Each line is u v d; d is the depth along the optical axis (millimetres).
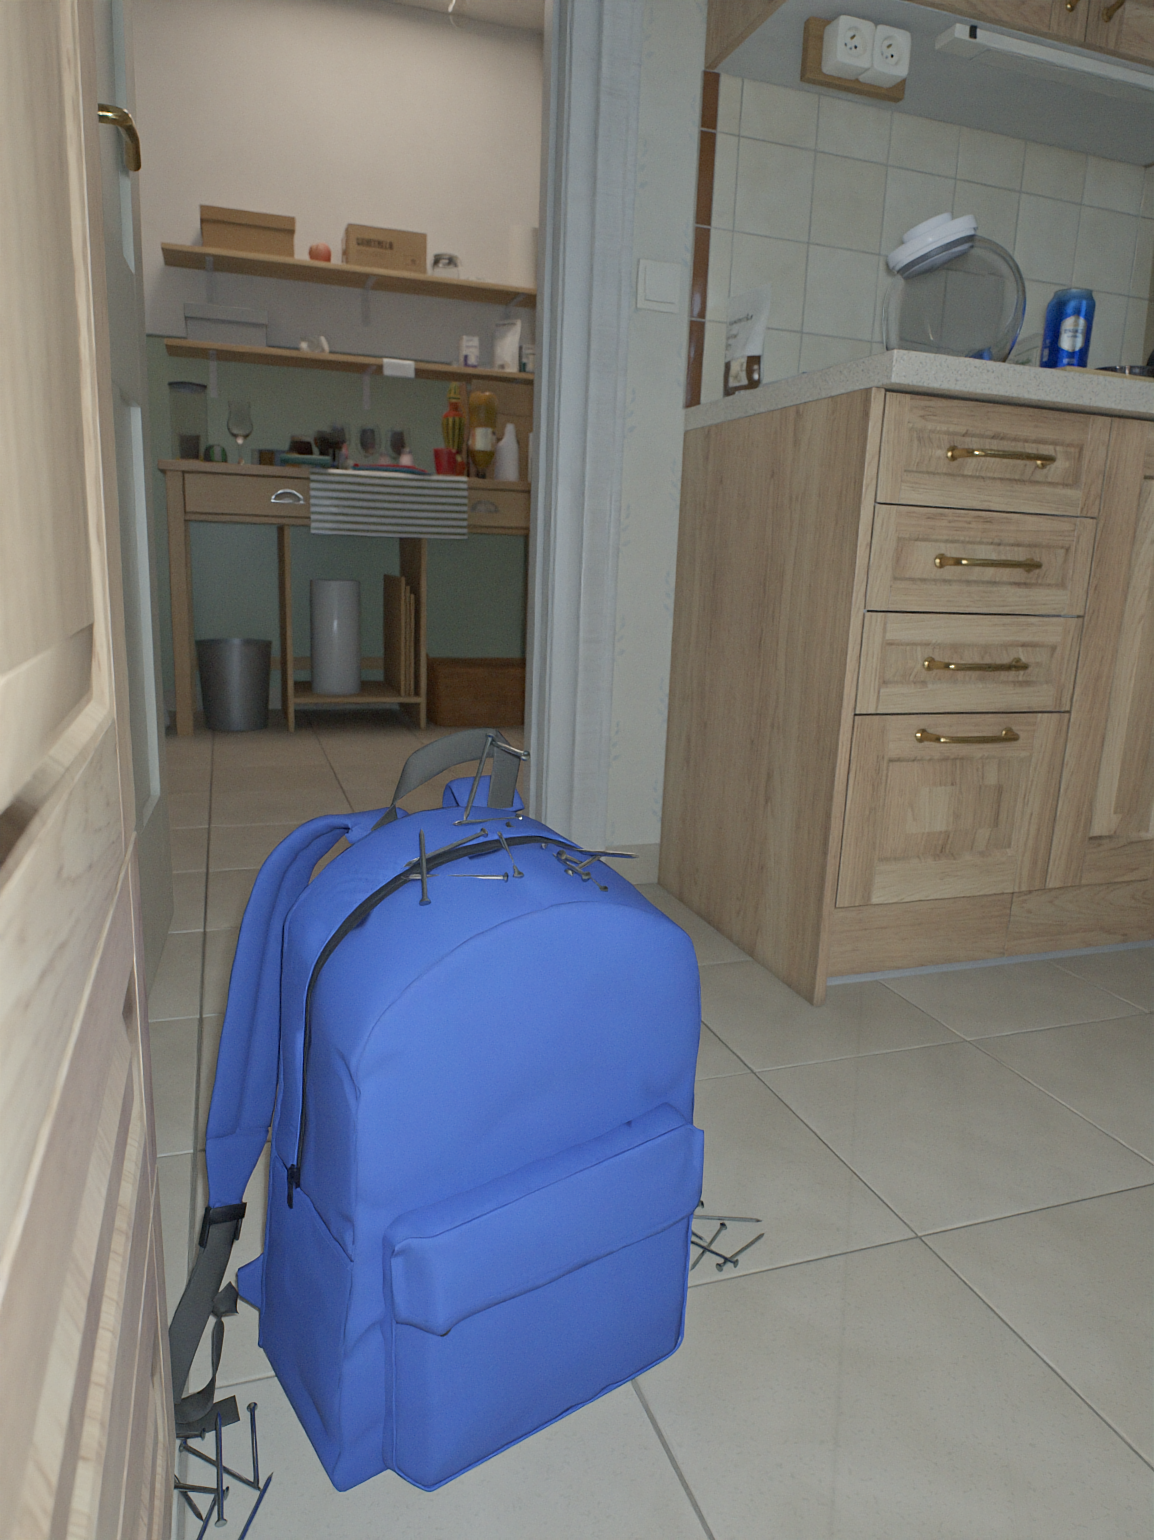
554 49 1682
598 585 1839
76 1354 299
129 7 1414
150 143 3438
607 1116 750
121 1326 394
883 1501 696
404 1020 636
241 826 2312
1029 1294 904
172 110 3437
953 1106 1220
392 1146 647
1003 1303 891
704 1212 1003
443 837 750
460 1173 680
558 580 1829
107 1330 380
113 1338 380
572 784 1911
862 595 1357
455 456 3472
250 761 3009
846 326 1889
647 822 1992
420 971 641
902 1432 753
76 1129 309
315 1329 694
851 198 1837
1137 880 1733
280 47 3499
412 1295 649
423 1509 677
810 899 1481
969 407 1348
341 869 734
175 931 1673
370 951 665
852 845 1442
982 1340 847
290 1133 735
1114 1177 1086
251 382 3704
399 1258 649
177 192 3496
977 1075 1298
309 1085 701
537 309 1845
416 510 3397
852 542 1350
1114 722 1560
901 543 1368
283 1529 659
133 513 1469
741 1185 1049
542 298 1776
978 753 1479
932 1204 1029
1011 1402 784
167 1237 934
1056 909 1686
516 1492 692
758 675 1602
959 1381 803
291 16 3489
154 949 1478
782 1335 845
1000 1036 1410
